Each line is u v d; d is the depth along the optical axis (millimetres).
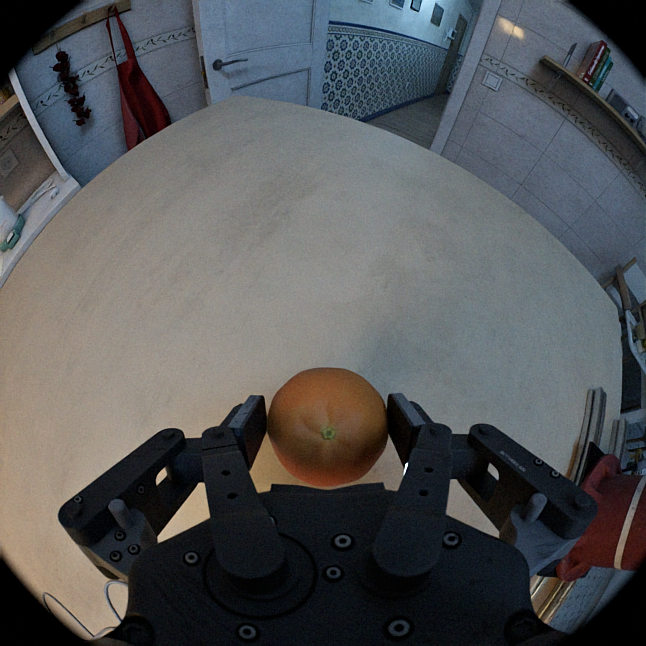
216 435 77
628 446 952
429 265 302
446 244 321
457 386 241
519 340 270
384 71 1778
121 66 365
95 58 251
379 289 280
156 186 338
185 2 293
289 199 330
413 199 355
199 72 679
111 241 286
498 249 333
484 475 70
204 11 316
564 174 721
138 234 292
